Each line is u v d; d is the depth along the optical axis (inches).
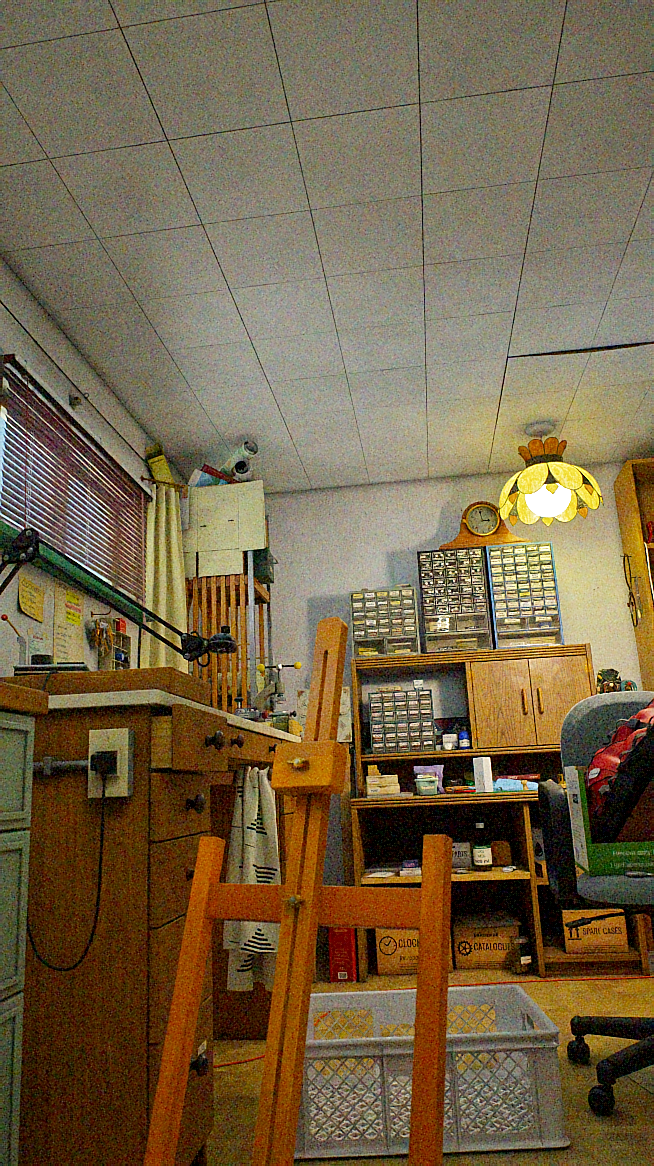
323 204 84.17
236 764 101.32
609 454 153.67
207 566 134.55
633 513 142.65
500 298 102.17
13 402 86.78
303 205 84.16
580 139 76.79
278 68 67.76
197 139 74.90
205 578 134.46
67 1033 51.38
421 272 96.25
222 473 141.04
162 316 102.83
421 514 160.76
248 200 83.09
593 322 108.44
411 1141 30.91
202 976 39.91
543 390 126.50
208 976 62.59
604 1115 67.64
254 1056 87.31
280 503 165.56
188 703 62.22
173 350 110.92
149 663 126.47
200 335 107.52
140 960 51.88
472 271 96.47
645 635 140.91
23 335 94.03
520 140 76.64
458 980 116.79
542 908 138.91
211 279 95.77
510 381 123.23
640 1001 101.14
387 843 145.16
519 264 95.50
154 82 68.54
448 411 133.01
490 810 144.10
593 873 76.55
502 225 88.54
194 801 60.24
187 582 134.74
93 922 52.89
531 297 102.21
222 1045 91.58
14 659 86.40
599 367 119.59
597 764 84.51
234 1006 94.29
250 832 82.54
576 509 142.32
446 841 36.24
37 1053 51.32
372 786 127.52
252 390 123.08
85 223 85.31
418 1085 31.76
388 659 142.70
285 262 93.31
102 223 85.44
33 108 70.51
